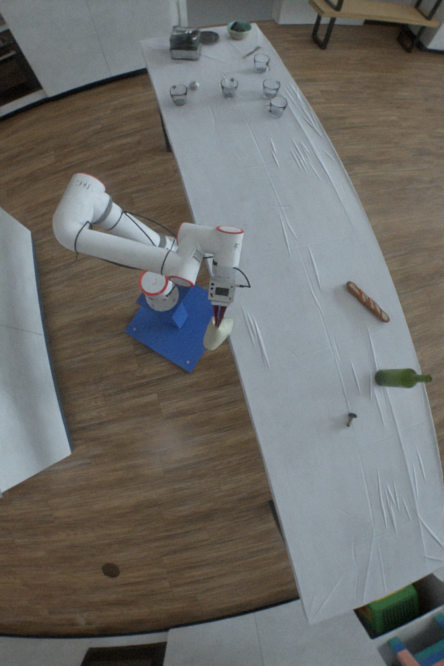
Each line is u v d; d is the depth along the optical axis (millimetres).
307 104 1312
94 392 1879
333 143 2127
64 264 1988
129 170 2083
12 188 2077
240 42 1384
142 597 1694
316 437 1112
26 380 1492
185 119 1295
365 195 2066
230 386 1888
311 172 1256
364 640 1109
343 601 1014
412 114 2200
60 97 2181
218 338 1075
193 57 1335
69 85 2052
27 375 1515
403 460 1095
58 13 1405
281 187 1244
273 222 1221
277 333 1163
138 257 820
